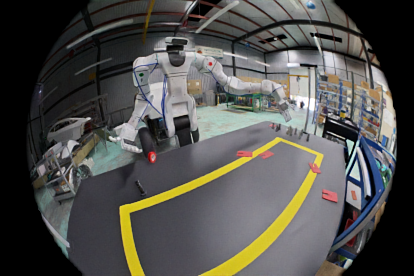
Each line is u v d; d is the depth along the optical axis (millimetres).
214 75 767
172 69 585
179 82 646
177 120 754
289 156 522
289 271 92
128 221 245
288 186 349
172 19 3855
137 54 4730
